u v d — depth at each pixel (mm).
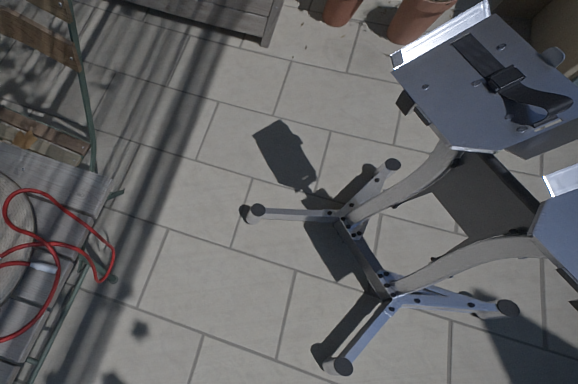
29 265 524
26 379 1183
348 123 1609
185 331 1245
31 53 1747
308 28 1832
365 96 1668
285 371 1201
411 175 992
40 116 1605
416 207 1449
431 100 825
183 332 1244
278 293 1304
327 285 1318
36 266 524
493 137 768
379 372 1207
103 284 1308
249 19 1689
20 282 545
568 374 1221
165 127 1596
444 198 951
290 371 1201
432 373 1211
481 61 807
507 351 1242
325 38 1807
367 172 1511
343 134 1589
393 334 1255
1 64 1715
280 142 1569
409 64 860
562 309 1300
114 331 1242
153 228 1401
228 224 1410
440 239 1396
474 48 818
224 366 1202
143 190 1467
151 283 1311
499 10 1828
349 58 1759
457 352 1237
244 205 1448
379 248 1378
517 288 1327
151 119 1612
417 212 1440
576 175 703
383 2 1895
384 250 1375
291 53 1770
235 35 1817
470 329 1267
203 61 1750
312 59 1755
